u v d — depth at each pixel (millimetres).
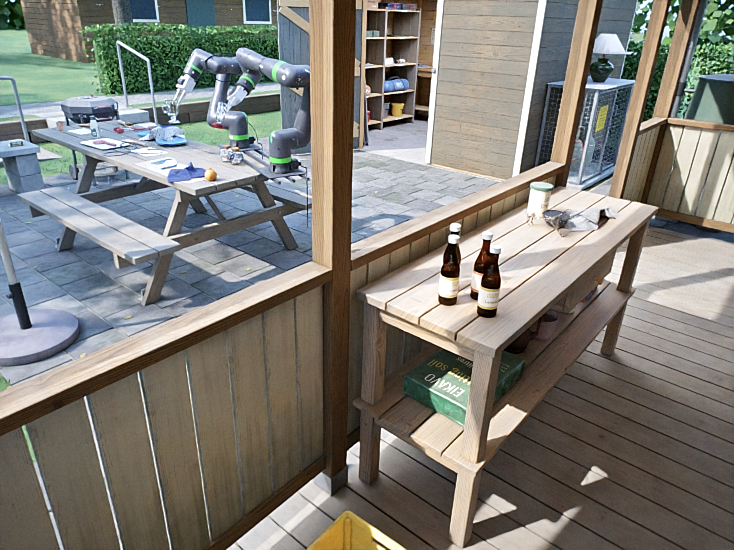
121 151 3849
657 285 3842
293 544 1885
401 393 2026
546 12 5370
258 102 9735
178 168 3459
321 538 1604
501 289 1817
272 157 3322
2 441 1073
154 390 1324
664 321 3381
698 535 1969
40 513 1185
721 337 3228
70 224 3372
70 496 1231
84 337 3017
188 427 1448
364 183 5944
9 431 1043
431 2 9240
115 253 3067
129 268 3828
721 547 1926
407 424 1872
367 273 1887
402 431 1851
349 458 2257
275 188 4166
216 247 4212
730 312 3513
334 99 1450
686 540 1948
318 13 1387
